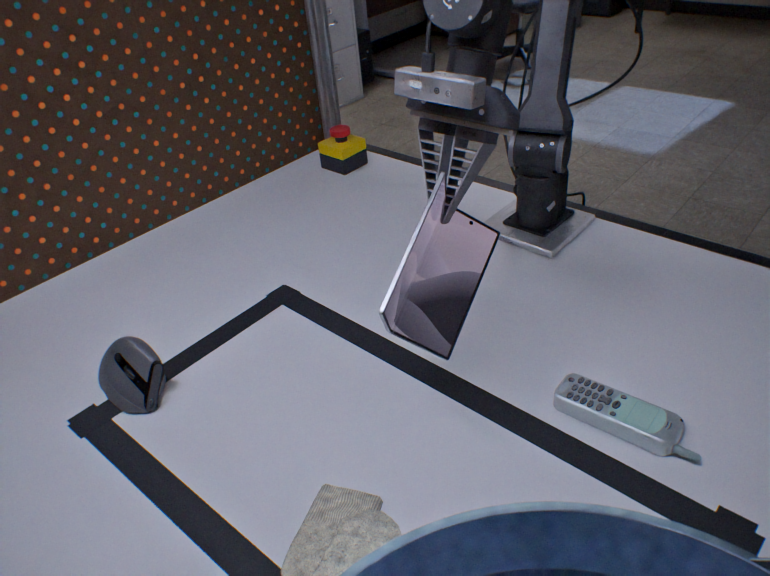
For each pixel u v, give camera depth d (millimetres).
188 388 796
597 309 860
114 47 986
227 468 689
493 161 3361
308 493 654
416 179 1222
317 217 1130
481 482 649
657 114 3703
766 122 3494
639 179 3072
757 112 3614
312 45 1264
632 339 806
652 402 718
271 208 1171
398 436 707
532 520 349
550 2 887
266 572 587
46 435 750
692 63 4380
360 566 329
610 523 343
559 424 703
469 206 1119
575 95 4056
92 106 991
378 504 630
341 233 1078
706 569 328
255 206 1183
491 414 722
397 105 4160
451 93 599
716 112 3659
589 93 4065
